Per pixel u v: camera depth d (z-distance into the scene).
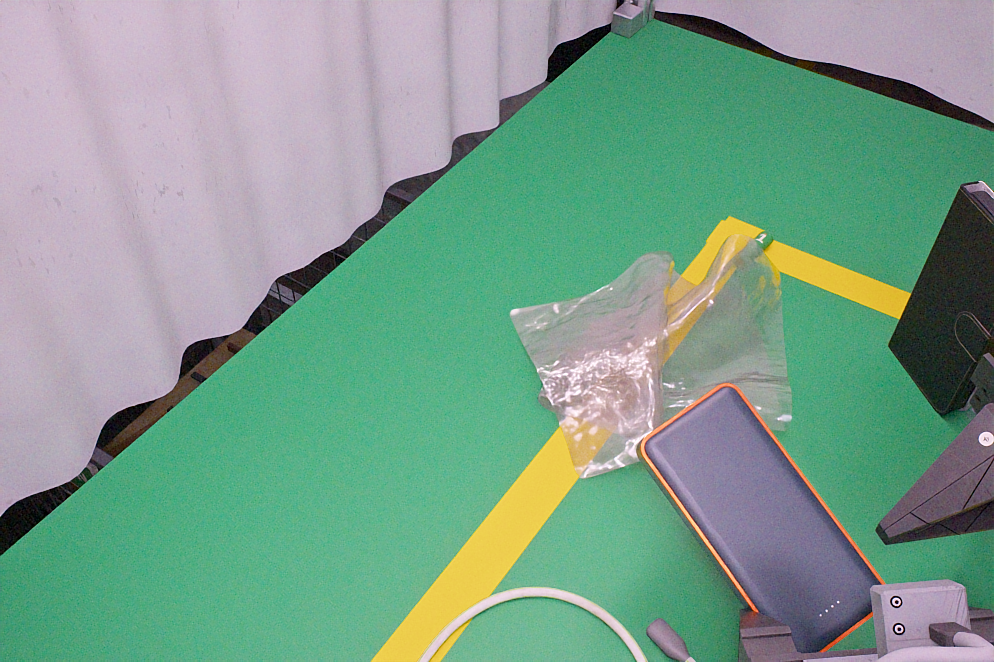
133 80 0.652
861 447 0.766
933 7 1.052
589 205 0.965
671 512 0.724
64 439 0.715
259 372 0.814
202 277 0.789
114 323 0.723
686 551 0.702
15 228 0.624
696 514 0.579
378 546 0.703
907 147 1.034
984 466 0.554
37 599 0.673
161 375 0.782
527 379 0.811
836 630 0.564
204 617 0.665
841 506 0.729
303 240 0.882
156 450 0.759
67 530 0.710
